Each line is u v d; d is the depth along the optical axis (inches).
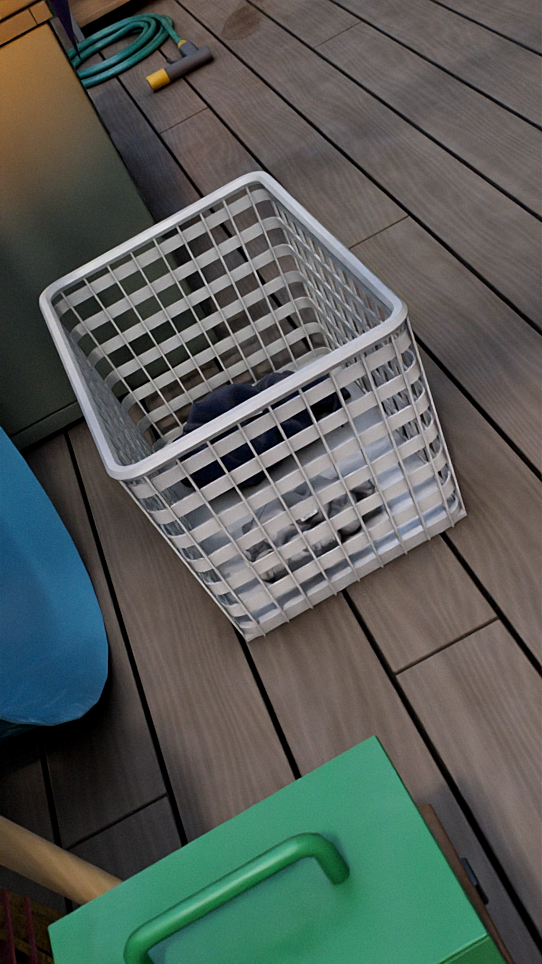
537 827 40.88
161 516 48.23
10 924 36.48
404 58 94.02
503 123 79.41
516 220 69.94
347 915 22.63
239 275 64.54
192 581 57.74
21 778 52.58
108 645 56.78
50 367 70.29
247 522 57.28
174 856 25.26
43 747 54.30
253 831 24.91
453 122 82.49
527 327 61.89
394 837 23.45
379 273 71.80
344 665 49.80
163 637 55.62
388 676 50.42
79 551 63.29
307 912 23.02
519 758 43.14
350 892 22.96
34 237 66.45
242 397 63.62
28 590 60.78
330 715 48.13
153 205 92.81
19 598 60.61
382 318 68.05
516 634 47.95
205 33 118.56
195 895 22.56
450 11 97.22
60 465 70.37
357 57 98.09
